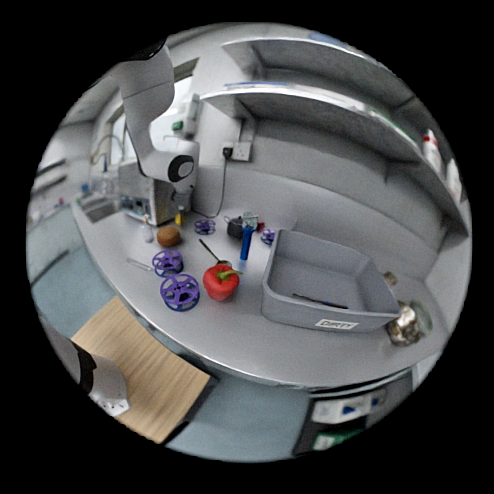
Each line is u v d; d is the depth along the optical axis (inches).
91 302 26.76
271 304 8.82
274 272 16.02
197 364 26.65
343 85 8.34
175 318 9.06
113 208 33.72
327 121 11.71
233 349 7.90
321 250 16.77
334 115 9.37
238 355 7.52
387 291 9.11
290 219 24.70
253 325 9.97
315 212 22.52
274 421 12.21
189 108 16.50
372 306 10.47
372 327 7.63
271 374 6.35
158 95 3.91
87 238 13.43
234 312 10.84
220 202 27.61
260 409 16.25
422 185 9.45
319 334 9.34
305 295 13.30
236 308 11.24
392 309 7.31
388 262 20.32
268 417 13.65
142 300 9.38
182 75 15.69
